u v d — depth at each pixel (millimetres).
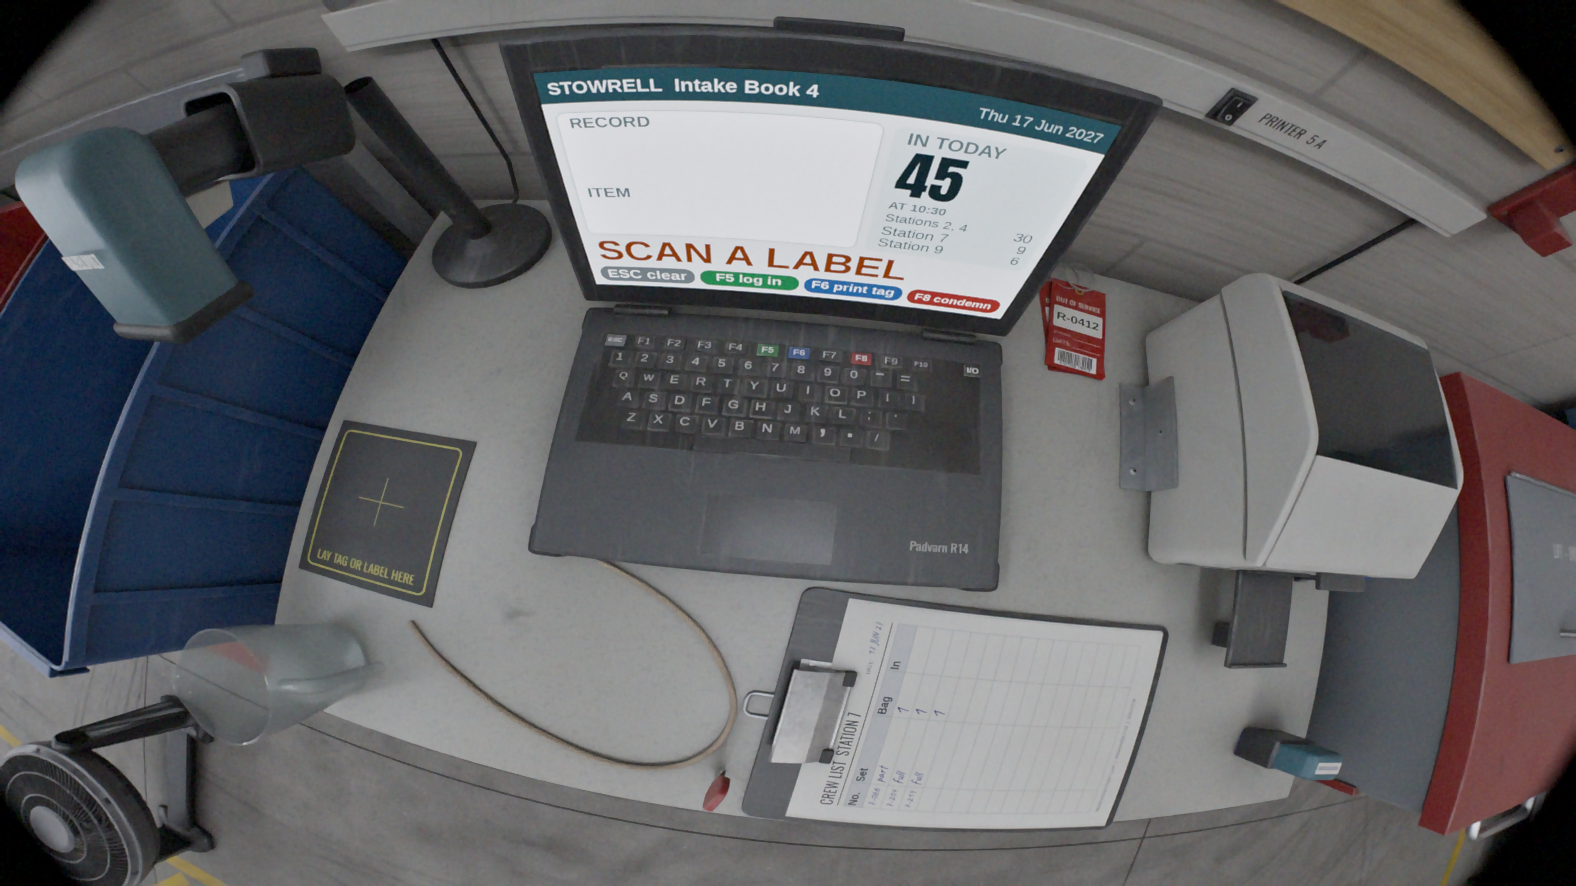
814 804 305
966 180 239
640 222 289
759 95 202
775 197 265
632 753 316
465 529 356
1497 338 312
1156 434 371
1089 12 188
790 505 343
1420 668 260
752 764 317
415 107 322
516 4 210
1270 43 164
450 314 403
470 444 371
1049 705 326
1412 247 265
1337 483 227
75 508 362
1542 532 227
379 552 346
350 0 193
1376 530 234
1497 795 167
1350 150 197
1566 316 230
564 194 267
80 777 499
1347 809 883
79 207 93
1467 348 352
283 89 152
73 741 542
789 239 297
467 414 379
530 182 440
